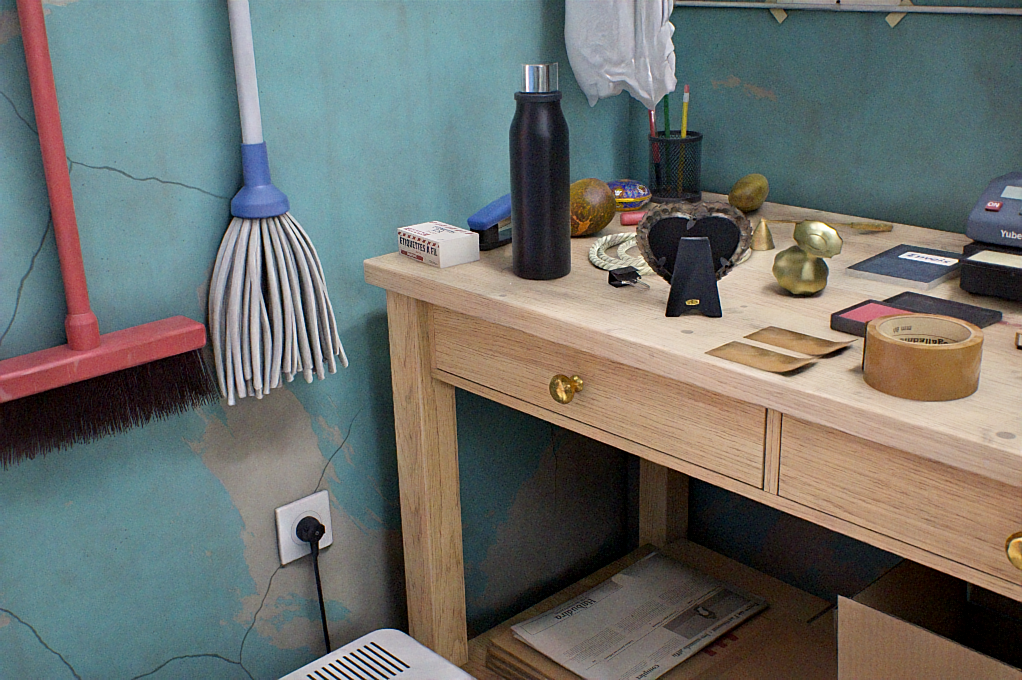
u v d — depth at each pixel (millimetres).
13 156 1230
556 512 1984
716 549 1983
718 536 1972
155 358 1326
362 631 1733
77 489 1366
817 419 1019
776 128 1686
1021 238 1213
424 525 1558
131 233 1340
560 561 2021
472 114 1655
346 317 1581
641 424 1234
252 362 1401
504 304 1291
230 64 1379
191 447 1459
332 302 1560
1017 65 1413
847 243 1483
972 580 991
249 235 1382
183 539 1482
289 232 1398
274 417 1536
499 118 1692
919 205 1552
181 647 1517
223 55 1370
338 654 1498
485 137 1682
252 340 1391
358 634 1729
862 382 1032
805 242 1246
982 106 1457
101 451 1376
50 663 1392
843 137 1610
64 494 1356
